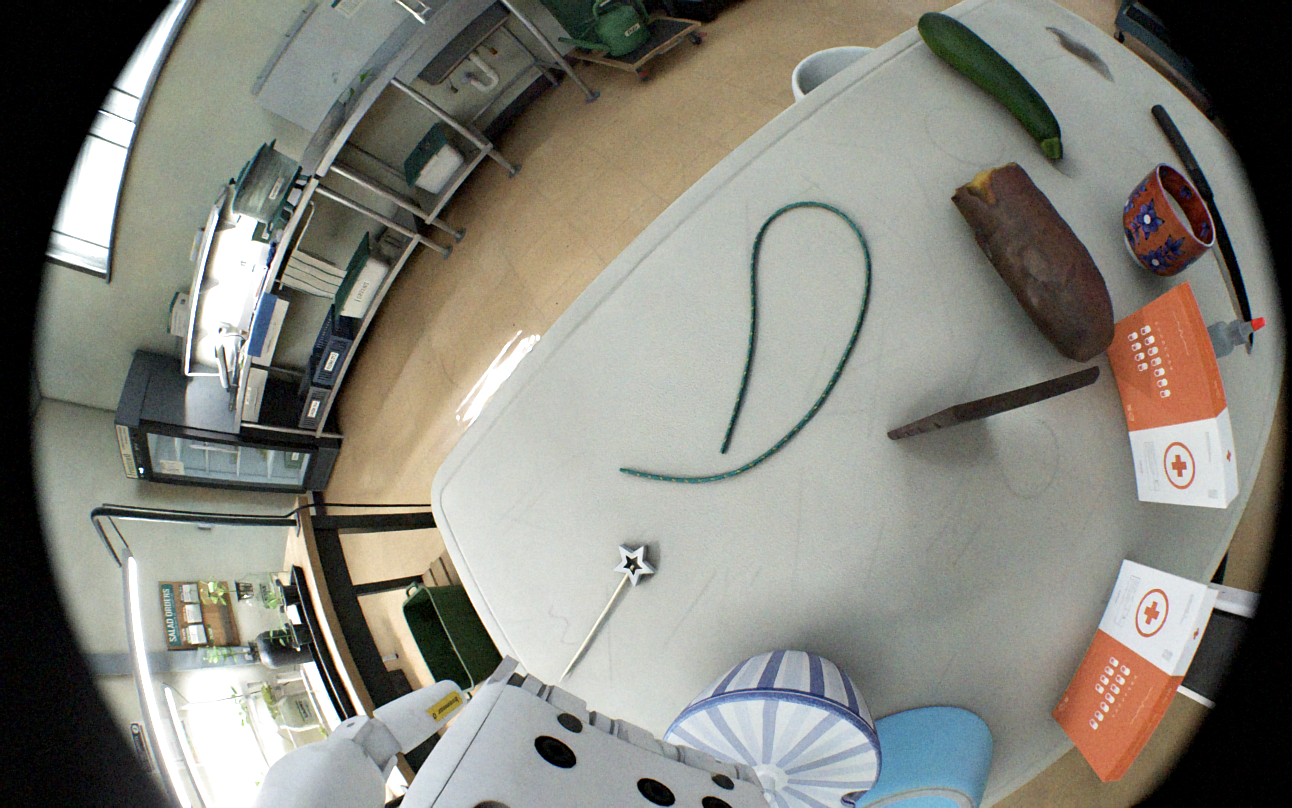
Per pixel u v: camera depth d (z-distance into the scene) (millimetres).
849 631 189
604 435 281
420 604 995
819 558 206
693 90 1227
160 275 648
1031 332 161
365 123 1200
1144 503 95
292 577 485
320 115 966
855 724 103
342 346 1648
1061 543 132
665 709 227
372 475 1806
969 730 118
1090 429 132
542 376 315
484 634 936
